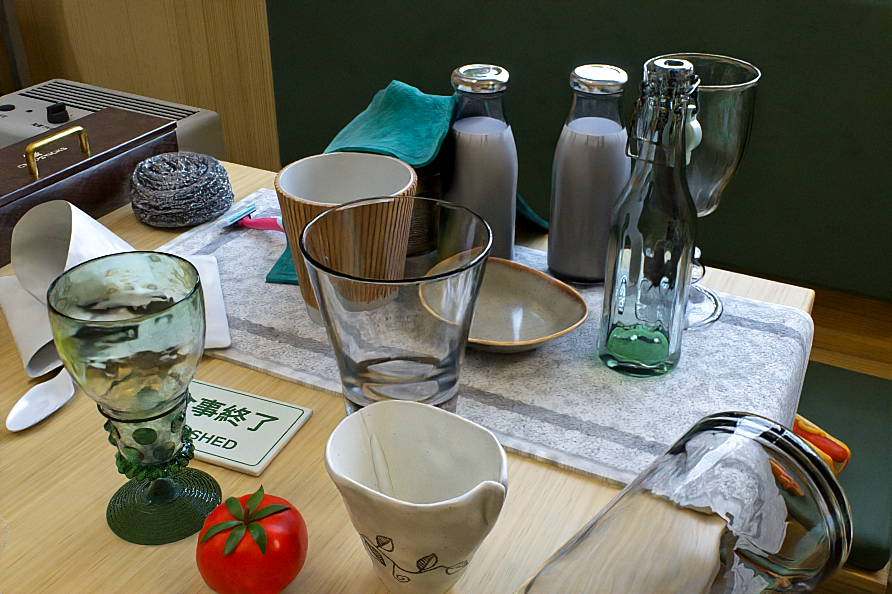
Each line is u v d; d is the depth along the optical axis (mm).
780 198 1201
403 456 520
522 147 1335
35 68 1836
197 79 1663
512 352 680
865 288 1203
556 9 1223
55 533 547
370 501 453
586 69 731
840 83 1108
